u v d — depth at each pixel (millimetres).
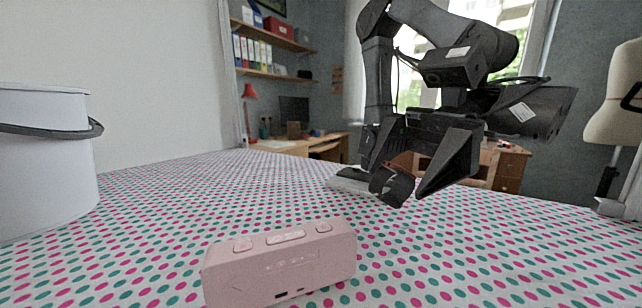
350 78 2160
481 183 1014
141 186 524
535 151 1618
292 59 2329
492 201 429
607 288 225
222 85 915
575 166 1517
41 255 282
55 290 228
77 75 566
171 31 732
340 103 2476
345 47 2163
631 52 1088
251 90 1431
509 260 267
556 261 265
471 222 353
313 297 217
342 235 219
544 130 229
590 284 231
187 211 397
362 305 208
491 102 290
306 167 674
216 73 886
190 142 834
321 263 217
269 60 1751
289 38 1938
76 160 365
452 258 271
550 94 226
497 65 278
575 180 1532
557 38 1432
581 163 1497
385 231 330
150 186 523
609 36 1311
